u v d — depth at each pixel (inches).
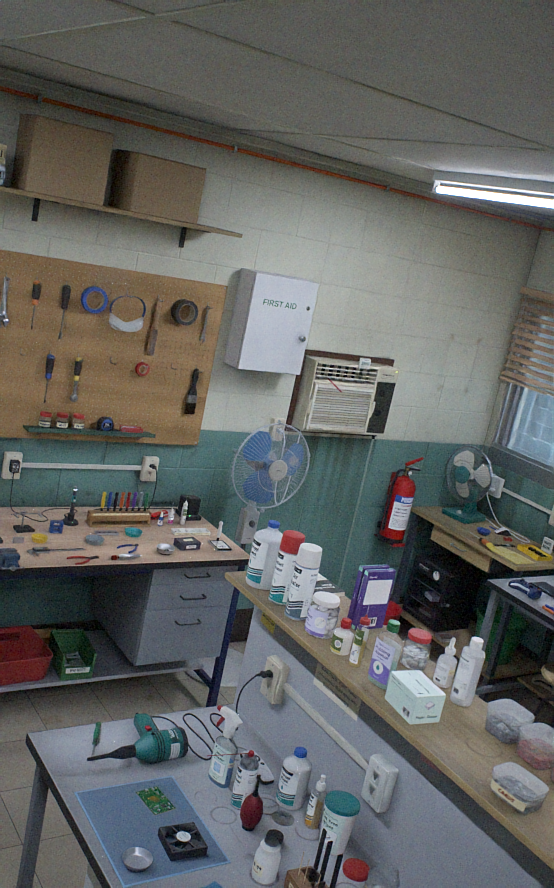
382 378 191.17
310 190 173.16
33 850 99.67
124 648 158.62
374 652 85.66
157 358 165.29
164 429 170.53
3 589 164.18
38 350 153.17
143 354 163.65
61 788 89.47
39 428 154.14
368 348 192.42
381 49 66.37
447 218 193.09
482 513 220.05
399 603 221.52
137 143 152.55
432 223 191.32
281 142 163.62
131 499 172.68
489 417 218.60
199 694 173.23
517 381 211.31
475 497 212.10
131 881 79.27
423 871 83.27
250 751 91.50
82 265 152.61
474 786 72.57
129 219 155.81
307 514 197.24
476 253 200.48
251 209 167.66
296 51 74.14
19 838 126.33
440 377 205.99
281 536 101.70
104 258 155.52
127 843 83.76
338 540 204.41
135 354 162.72
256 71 88.87
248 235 168.98
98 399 161.53
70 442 162.47
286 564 97.73
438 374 205.44
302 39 68.83
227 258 168.07
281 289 169.37
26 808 132.52
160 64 98.09
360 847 90.19
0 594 164.16
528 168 121.82
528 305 211.00
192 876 81.52
